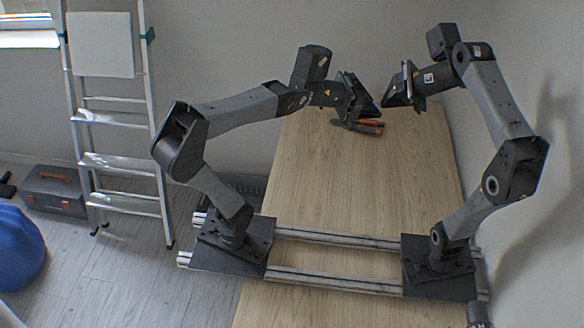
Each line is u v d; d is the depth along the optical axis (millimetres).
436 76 807
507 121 640
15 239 1627
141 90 1851
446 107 1556
